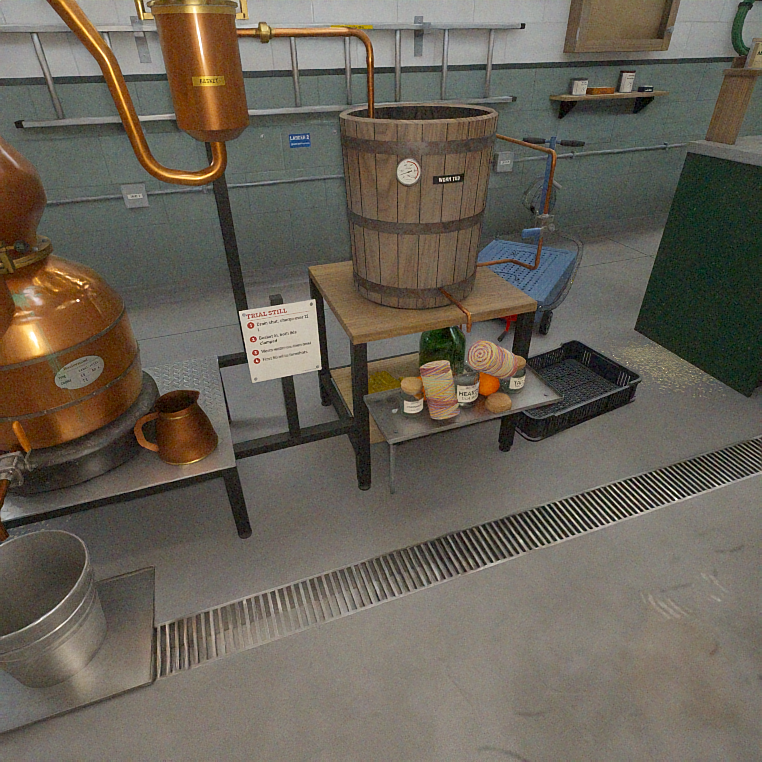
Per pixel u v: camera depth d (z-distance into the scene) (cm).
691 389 217.3
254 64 253.4
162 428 135.2
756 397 211.8
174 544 153.1
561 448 186.9
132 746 109.0
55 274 122.5
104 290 131.4
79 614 114.5
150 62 238.5
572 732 110.1
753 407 206.1
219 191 155.1
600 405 201.4
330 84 269.6
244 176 278.7
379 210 134.9
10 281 115.6
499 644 126.4
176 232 281.8
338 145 287.1
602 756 106.3
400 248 138.7
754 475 174.0
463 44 281.8
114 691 117.2
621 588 138.9
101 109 241.8
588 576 142.1
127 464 139.3
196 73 109.4
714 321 218.9
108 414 133.9
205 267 297.2
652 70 329.1
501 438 184.0
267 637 128.7
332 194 300.3
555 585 139.9
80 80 233.6
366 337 138.7
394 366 203.7
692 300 227.0
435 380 133.6
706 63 340.0
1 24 215.2
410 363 205.5
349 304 153.3
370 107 131.9
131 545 153.0
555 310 282.8
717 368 222.0
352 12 256.1
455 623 131.1
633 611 133.2
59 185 251.9
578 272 328.7
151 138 254.8
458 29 276.9
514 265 292.8
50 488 130.5
